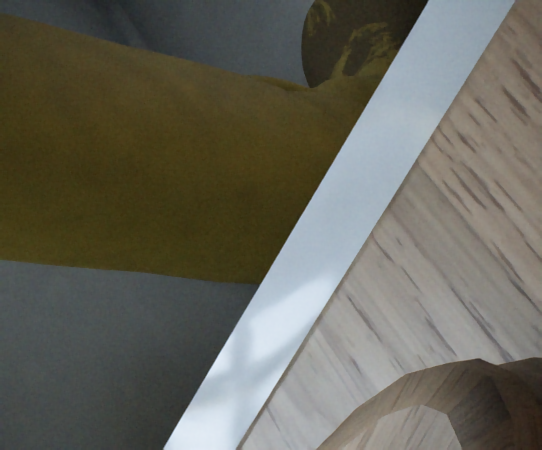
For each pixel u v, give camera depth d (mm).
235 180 440
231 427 312
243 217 443
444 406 178
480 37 265
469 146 249
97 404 542
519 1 244
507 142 242
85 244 419
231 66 761
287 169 458
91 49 442
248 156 447
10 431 506
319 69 637
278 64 726
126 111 424
